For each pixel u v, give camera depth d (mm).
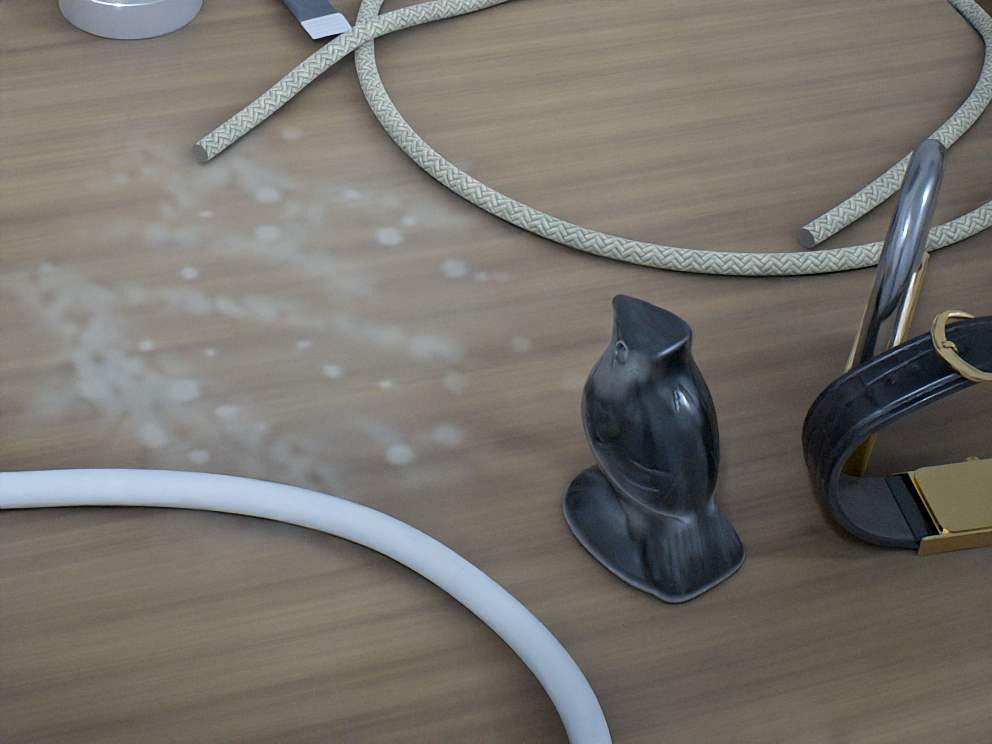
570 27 566
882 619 394
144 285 471
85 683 376
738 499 420
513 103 535
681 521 394
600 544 404
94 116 525
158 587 396
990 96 538
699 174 512
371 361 452
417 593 397
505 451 430
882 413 385
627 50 557
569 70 549
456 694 377
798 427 438
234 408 439
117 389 442
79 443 428
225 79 540
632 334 387
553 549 408
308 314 465
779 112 535
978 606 397
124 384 444
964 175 515
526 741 368
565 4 576
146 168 507
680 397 389
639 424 387
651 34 564
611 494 410
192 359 451
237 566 402
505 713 374
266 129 522
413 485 421
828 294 475
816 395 447
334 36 559
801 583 401
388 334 460
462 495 419
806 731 371
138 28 552
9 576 397
